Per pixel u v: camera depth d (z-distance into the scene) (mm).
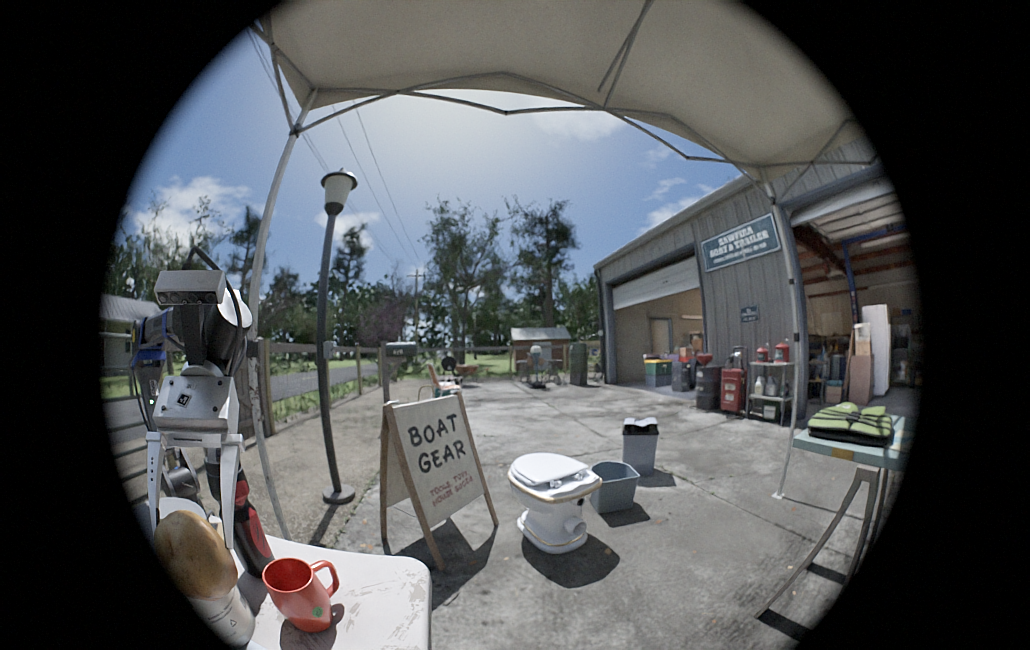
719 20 412
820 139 651
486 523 1642
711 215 4090
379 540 1334
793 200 2267
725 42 531
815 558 510
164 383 135
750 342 3563
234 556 233
